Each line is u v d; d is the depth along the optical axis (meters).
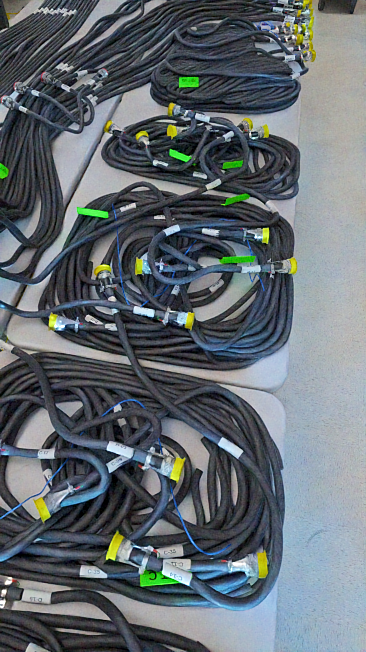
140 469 0.873
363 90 3.295
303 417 1.762
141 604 0.776
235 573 0.788
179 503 0.863
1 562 0.782
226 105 1.693
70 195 1.457
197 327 1.048
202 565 0.761
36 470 0.908
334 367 1.899
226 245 1.182
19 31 2.085
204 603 0.761
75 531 0.797
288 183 1.445
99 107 1.731
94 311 1.106
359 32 3.891
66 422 0.906
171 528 0.849
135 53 1.971
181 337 1.061
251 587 0.779
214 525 0.826
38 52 1.963
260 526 0.830
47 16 2.189
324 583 1.428
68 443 0.926
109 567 0.754
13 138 1.575
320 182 2.643
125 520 0.826
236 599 0.707
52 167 1.437
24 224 1.336
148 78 1.838
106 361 1.043
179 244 1.238
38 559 0.781
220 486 0.878
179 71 1.694
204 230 1.191
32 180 1.383
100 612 0.768
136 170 1.463
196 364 1.042
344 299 2.120
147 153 1.458
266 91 1.709
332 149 2.844
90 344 1.069
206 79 1.688
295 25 2.065
